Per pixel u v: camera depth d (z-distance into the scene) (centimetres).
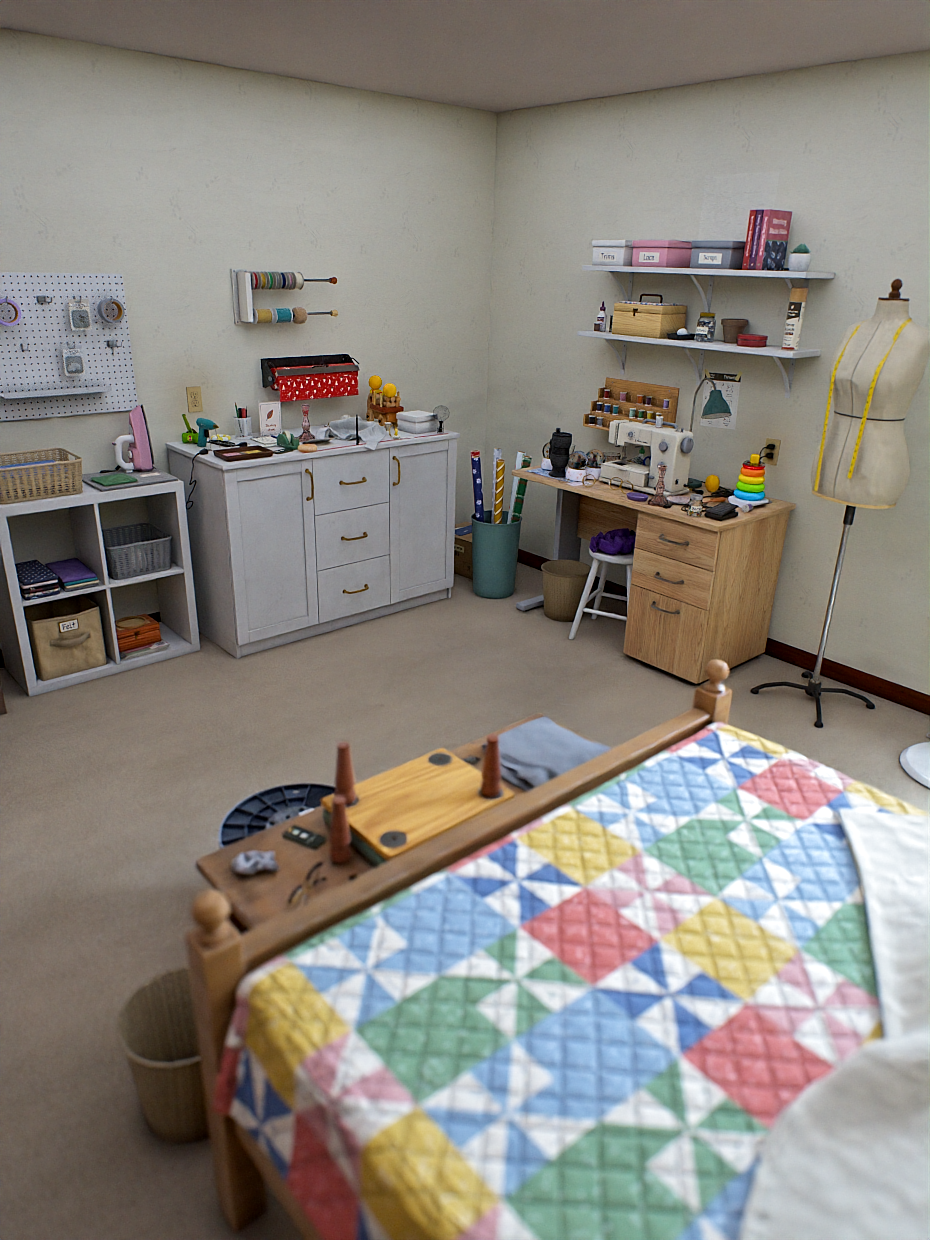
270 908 178.7
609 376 446.0
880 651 371.2
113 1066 195.8
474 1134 117.7
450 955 147.9
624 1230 106.5
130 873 256.6
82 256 351.4
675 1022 136.0
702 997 140.8
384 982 142.0
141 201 359.6
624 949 150.2
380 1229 114.7
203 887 251.8
